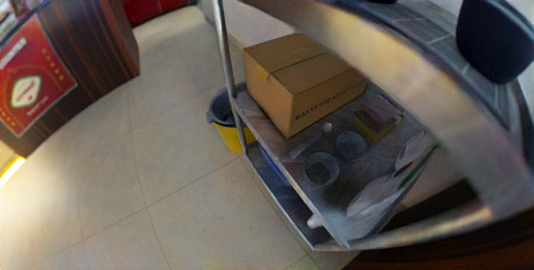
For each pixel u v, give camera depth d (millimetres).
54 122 974
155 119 1141
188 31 1943
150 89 1327
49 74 742
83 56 929
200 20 2140
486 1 76
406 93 103
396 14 189
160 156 978
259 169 797
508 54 78
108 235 654
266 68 399
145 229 721
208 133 1082
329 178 415
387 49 100
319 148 467
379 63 111
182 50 1667
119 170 900
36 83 664
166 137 1058
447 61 125
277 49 452
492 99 99
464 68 124
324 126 497
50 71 738
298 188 392
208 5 1776
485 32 94
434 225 117
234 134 836
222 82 1351
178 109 1194
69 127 1079
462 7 118
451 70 118
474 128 66
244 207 837
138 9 2074
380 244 204
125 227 705
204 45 1701
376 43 105
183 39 1818
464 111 69
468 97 65
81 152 943
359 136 446
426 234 124
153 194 839
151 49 1743
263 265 676
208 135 1074
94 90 1178
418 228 139
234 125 807
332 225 335
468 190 327
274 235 761
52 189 715
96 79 1137
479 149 65
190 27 2016
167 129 1094
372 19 165
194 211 809
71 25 700
